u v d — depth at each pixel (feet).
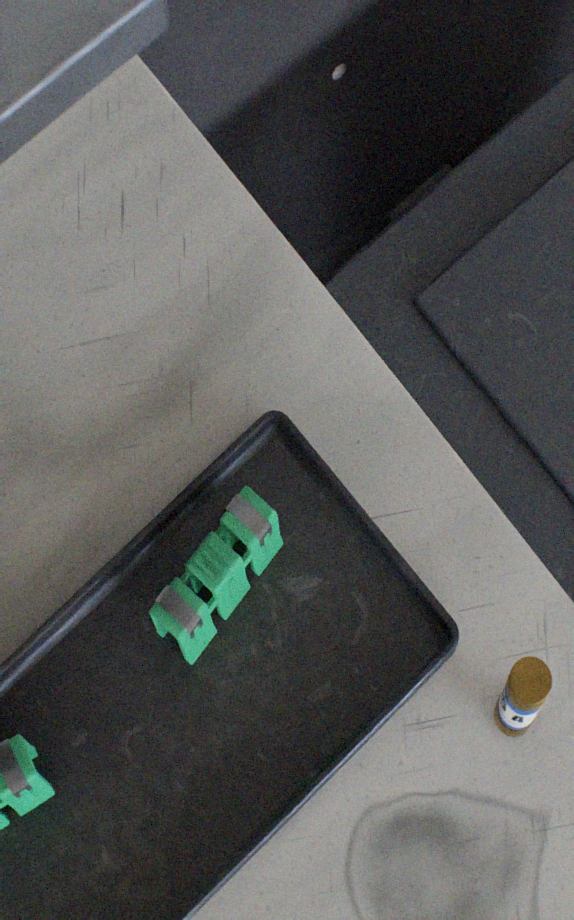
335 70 4.055
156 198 2.783
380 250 3.546
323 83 4.063
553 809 2.427
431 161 5.008
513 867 2.403
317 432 2.635
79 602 2.524
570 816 2.423
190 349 2.691
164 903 2.398
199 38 3.464
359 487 2.603
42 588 2.575
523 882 2.395
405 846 2.421
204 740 2.473
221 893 2.412
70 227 2.774
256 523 2.431
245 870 2.421
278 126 4.059
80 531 2.601
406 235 3.555
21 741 2.347
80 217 2.779
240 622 2.529
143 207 2.779
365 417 2.640
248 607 2.536
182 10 3.330
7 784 2.325
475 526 2.573
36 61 1.316
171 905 2.397
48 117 1.353
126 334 2.706
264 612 2.532
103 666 2.517
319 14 3.776
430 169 5.052
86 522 2.606
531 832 2.418
